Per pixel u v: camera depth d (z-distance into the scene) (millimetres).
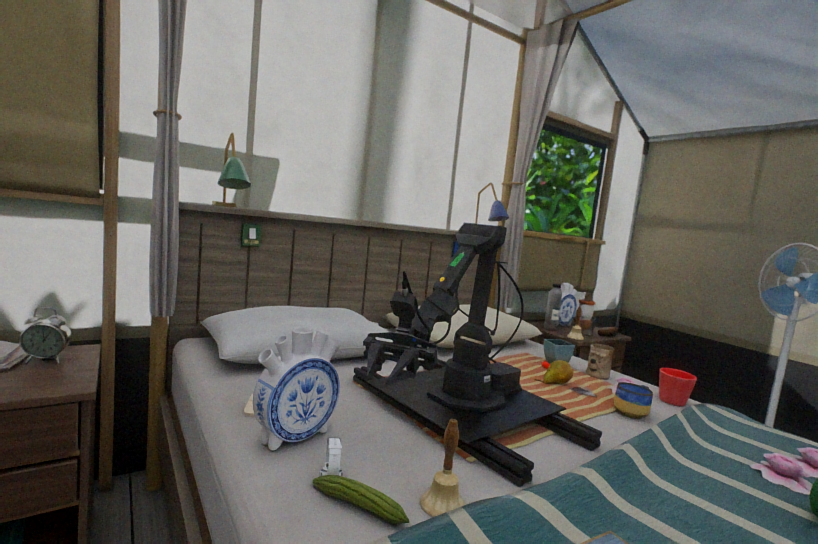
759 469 1029
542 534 722
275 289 1733
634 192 3181
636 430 1197
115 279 1470
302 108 1782
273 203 1772
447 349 1780
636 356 3175
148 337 1604
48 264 1408
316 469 849
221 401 1091
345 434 998
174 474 1128
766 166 2558
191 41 1521
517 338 1914
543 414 1114
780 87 2317
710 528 797
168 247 1396
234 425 981
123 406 1600
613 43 2566
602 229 2938
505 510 757
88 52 1324
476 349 1147
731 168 2701
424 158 2144
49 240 1398
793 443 1214
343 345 1439
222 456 880
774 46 2134
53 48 1276
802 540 799
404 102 2029
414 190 2145
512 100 2389
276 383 861
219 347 1301
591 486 847
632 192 3164
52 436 1041
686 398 1412
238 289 1654
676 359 2946
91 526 1394
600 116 2828
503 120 2375
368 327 1530
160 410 1484
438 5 1921
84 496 1113
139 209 1524
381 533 696
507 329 1871
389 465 893
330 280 1854
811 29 2000
